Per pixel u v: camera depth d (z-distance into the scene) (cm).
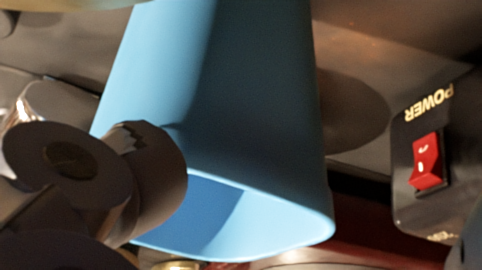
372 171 36.0
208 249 18.9
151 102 13.6
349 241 33.6
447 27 22.9
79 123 28.8
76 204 7.2
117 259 5.2
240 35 15.0
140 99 13.8
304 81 15.8
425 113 25.1
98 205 7.4
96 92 30.5
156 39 14.9
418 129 25.2
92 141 8.5
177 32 14.7
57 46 26.7
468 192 21.7
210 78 13.9
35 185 7.0
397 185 25.4
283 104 14.8
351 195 35.0
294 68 15.7
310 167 14.6
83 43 26.3
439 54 24.5
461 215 22.6
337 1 22.1
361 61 25.5
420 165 23.4
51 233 5.0
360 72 26.2
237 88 14.1
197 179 19.5
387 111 29.0
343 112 29.6
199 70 14.0
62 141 8.0
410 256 34.8
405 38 23.7
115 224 8.3
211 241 18.9
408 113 26.1
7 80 30.0
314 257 34.8
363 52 24.9
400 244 34.8
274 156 13.9
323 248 33.3
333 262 35.4
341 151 33.5
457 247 9.6
